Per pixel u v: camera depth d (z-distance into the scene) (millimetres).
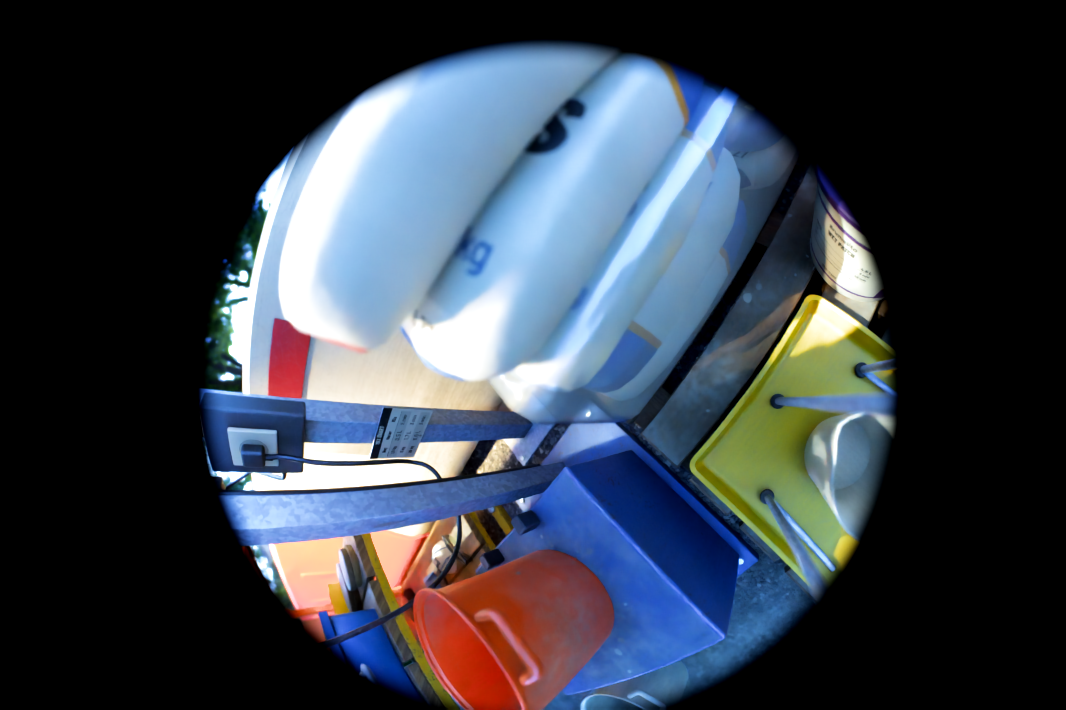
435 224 129
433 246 139
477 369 217
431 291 205
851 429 264
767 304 371
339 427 427
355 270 121
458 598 246
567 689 337
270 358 427
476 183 125
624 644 299
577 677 331
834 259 242
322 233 98
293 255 104
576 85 106
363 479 789
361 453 721
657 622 280
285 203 297
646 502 436
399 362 644
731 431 395
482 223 168
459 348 198
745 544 432
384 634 408
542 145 146
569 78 96
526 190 153
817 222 241
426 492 413
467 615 216
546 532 416
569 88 104
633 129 139
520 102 97
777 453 342
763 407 365
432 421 587
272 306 382
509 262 165
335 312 135
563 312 215
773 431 350
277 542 221
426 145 94
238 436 254
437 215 126
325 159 86
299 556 793
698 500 508
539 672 160
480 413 729
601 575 345
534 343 217
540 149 147
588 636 263
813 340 317
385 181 97
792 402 248
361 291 132
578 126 136
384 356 610
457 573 836
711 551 390
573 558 374
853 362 271
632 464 544
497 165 124
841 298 286
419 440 575
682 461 444
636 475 509
